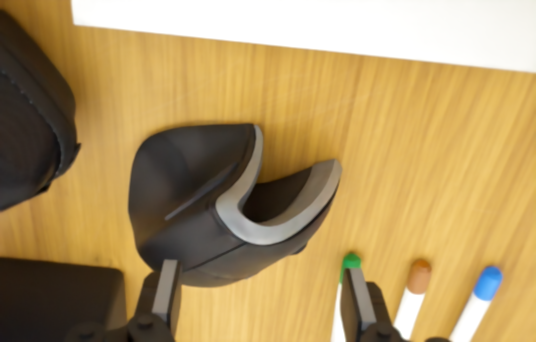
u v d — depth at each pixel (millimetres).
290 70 282
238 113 298
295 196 292
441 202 325
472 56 250
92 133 310
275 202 298
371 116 295
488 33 244
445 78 280
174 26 249
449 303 373
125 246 358
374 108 292
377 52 252
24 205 343
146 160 307
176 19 247
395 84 284
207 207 264
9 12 272
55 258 368
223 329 401
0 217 349
